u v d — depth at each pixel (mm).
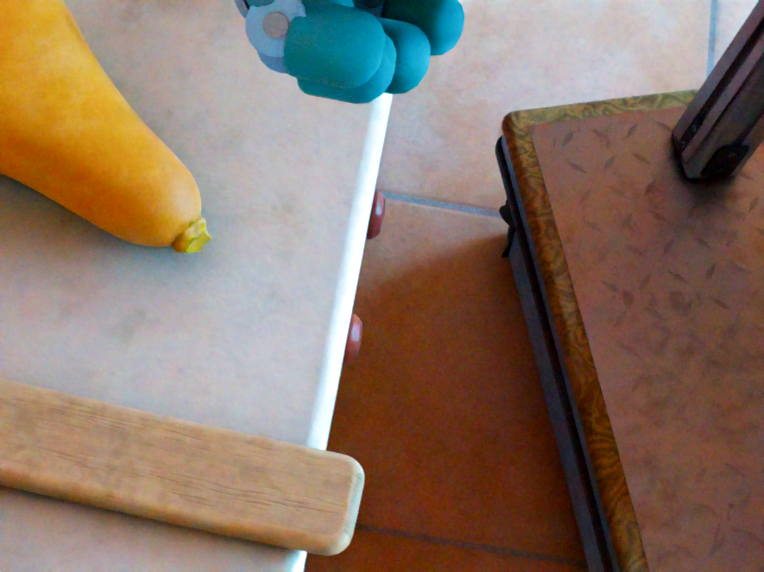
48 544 517
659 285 1384
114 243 566
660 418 1330
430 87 1664
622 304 1374
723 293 1385
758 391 1346
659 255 1397
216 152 585
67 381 543
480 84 1670
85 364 546
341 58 381
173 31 607
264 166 584
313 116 594
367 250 1577
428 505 1468
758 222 1418
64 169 539
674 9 1731
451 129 1644
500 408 1514
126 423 526
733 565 1277
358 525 1455
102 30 606
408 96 1658
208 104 594
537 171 1427
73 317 553
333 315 560
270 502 517
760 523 1294
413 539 1452
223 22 610
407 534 1454
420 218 1597
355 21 382
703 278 1390
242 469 521
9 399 526
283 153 587
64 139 535
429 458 1488
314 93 403
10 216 568
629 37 1710
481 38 1696
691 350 1359
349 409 1504
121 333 552
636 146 1444
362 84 397
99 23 607
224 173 582
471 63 1681
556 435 1435
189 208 550
